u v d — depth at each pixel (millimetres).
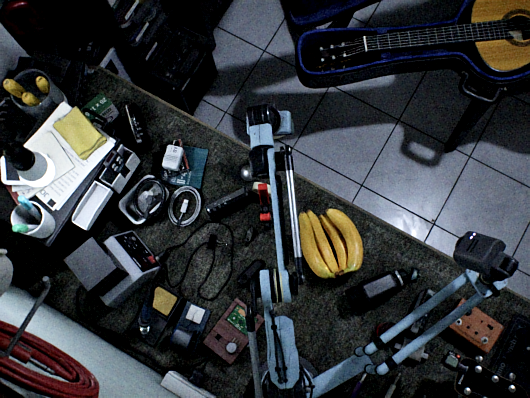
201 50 2343
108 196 1504
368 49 2023
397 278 1590
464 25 2029
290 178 1283
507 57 2004
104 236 1697
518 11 2039
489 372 1470
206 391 1473
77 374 724
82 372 737
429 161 2537
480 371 1472
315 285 1643
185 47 2371
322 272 1593
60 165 1487
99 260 1462
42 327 1283
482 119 2570
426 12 2692
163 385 1435
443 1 2701
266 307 1290
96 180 1509
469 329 1559
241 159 1732
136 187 1676
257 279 1285
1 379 770
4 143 1077
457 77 2617
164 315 1625
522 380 1564
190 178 1718
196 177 1718
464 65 2043
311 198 1698
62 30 2236
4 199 1486
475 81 2057
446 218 2480
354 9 2053
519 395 1447
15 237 1706
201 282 1657
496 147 2540
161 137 1757
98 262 1461
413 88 2613
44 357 709
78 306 1648
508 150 2535
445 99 2596
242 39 2699
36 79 1566
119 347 1627
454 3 2697
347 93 2622
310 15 2075
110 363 1337
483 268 1118
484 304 1614
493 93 2034
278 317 1344
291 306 1633
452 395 1566
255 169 1316
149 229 1696
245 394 1586
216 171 1727
